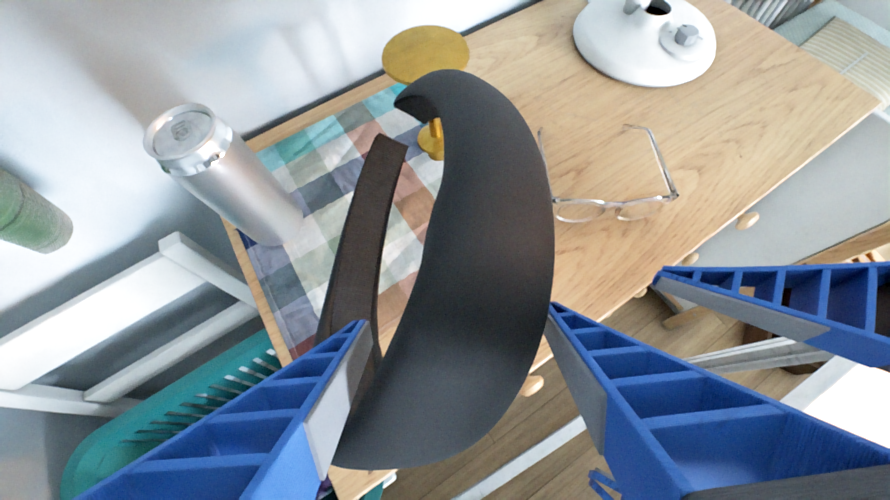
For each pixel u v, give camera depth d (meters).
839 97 0.464
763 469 0.052
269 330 0.361
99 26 0.314
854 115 0.450
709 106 0.464
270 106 0.471
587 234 0.393
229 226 0.415
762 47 0.509
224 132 0.278
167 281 0.503
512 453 1.114
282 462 0.052
